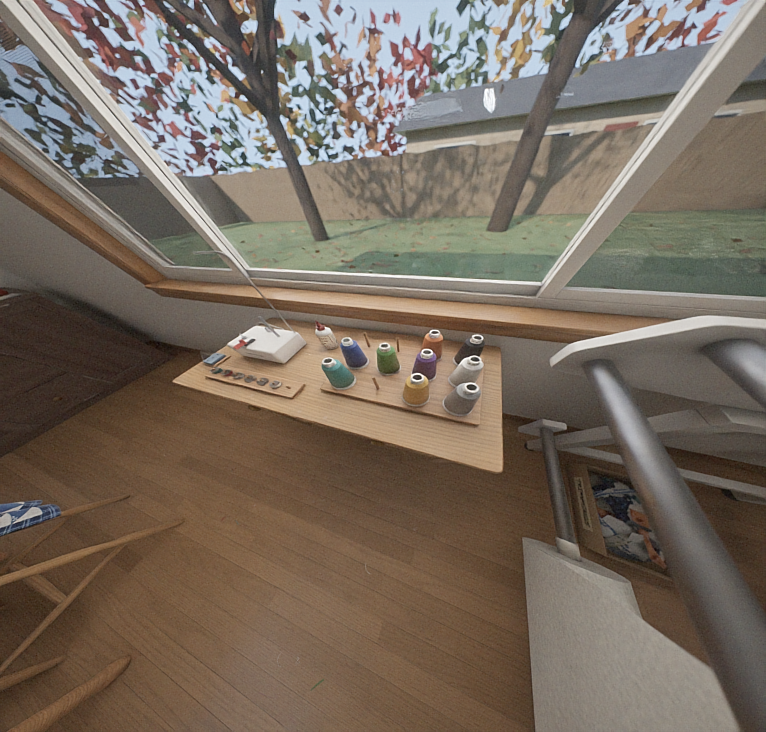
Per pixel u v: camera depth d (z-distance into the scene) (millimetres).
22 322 1030
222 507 858
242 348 510
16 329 1021
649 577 645
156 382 1465
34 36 297
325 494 871
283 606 645
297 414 420
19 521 525
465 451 344
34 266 968
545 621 387
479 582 658
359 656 569
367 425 391
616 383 298
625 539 647
